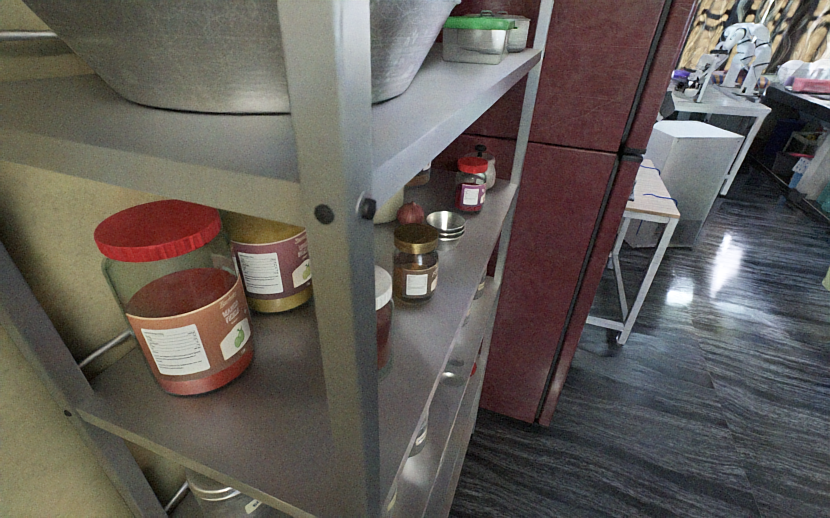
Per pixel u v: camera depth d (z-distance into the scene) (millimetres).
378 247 753
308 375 487
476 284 664
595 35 943
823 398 1888
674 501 1459
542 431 1682
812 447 1670
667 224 1743
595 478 1518
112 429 431
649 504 1446
